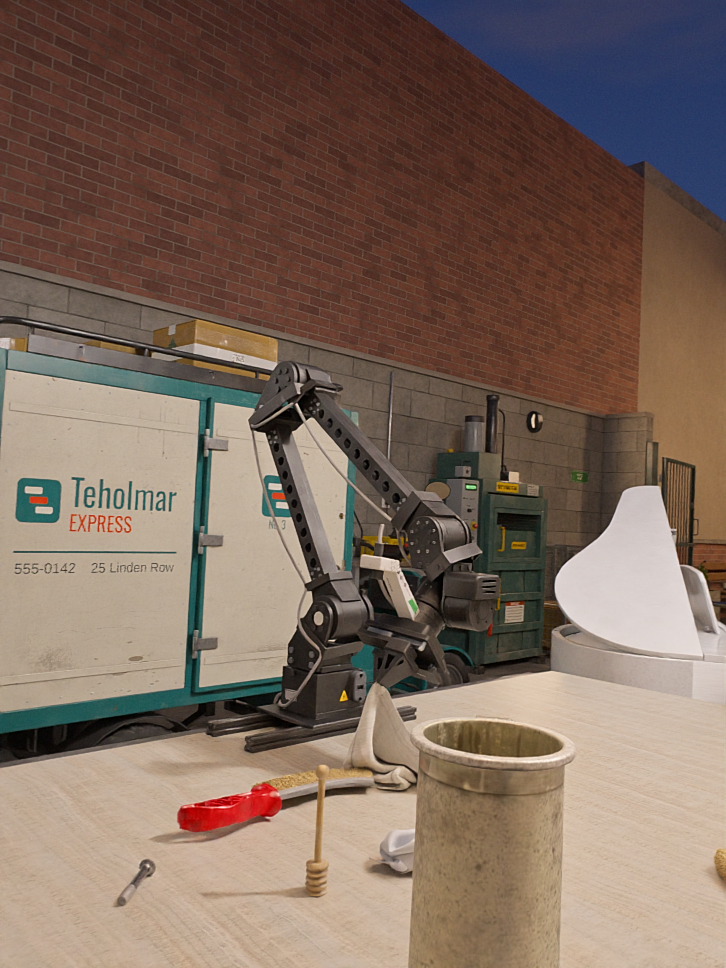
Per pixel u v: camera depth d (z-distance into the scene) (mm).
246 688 2746
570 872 757
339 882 714
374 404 6251
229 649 2670
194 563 2600
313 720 1177
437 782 475
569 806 937
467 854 458
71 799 885
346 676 1227
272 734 1113
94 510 2361
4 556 2178
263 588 2770
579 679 1738
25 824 810
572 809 928
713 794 1005
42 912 637
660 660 1968
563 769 481
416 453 6602
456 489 6070
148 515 2486
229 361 2730
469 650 6192
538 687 1630
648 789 1013
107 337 2412
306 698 1200
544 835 462
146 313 4851
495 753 542
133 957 579
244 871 727
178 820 788
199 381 2616
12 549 2193
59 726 3229
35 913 635
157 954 584
